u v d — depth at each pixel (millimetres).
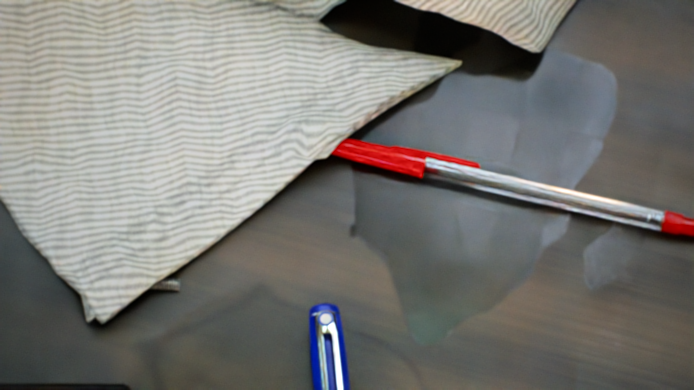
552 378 455
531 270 466
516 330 459
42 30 469
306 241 467
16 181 467
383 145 478
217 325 458
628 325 461
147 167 471
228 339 457
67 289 461
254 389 452
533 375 455
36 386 440
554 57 490
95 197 466
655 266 467
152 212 465
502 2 471
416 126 480
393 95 474
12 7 464
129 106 477
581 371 456
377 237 468
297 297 461
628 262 467
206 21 484
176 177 470
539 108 484
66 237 461
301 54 485
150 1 483
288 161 468
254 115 477
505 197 474
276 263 465
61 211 465
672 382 455
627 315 462
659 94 486
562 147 479
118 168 470
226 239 467
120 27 480
